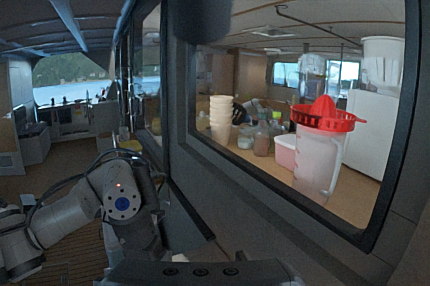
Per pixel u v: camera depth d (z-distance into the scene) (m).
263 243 0.509
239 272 0.098
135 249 0.404
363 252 0.317
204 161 0.801
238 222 0.601
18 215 0.298
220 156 0.728
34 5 1.106
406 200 0.249
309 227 0.429
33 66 4.087
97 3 1.471
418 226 0.203
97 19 1.986
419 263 0.196
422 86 0.211
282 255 0.451
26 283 1.209
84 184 0.377
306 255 0.388
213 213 0.740
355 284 0.306
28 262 0.271
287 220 0.486
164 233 1.584
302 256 0.398
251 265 0.105
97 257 1.687
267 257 0.501
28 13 1.217
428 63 0.196
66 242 1.775
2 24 1.193
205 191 0.772
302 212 0.443
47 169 3.180
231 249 0.661
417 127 0.226
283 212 0.496
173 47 0.876
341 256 0.360
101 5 1.544
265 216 0.506
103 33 2.836
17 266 0.250
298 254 0.407
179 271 0.098
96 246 1.810
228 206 0.639
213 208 0.734
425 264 0.188
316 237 0.413
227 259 0.667
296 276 0.091
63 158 3.663
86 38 2.955
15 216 0.287
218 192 0.684
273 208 0.526
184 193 0.987
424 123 0.216
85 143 4.507
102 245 1.836
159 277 0.091
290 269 0.098
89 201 0.395
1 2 0.800
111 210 0.336
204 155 0.838
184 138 0.988
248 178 0.605
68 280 1.389
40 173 3.019
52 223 0.316
